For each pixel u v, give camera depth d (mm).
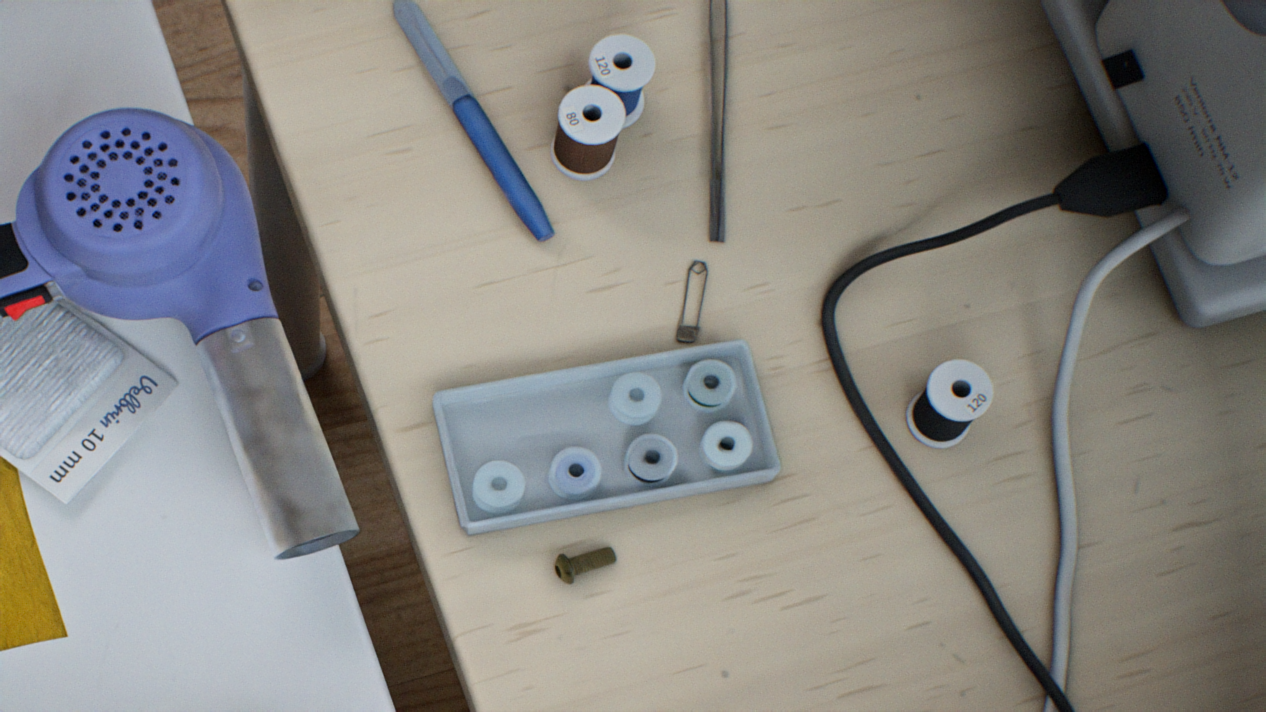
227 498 1123
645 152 1162
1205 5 1010
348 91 1167
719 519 1124
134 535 1119
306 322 1799
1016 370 1142
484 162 1160
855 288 1149
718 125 1166
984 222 1118
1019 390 1140
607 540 1122
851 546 1123
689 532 1123
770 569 1120
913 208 1158
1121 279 1153
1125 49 1100
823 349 1143
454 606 1114
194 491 1124
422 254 1150
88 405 1124
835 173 1162
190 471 1126
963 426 1108
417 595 1874
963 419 1090
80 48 1170
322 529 1073
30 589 1112
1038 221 1158
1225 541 1126
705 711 1105
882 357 1142
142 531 1119
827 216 1157
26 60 1168
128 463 1126
